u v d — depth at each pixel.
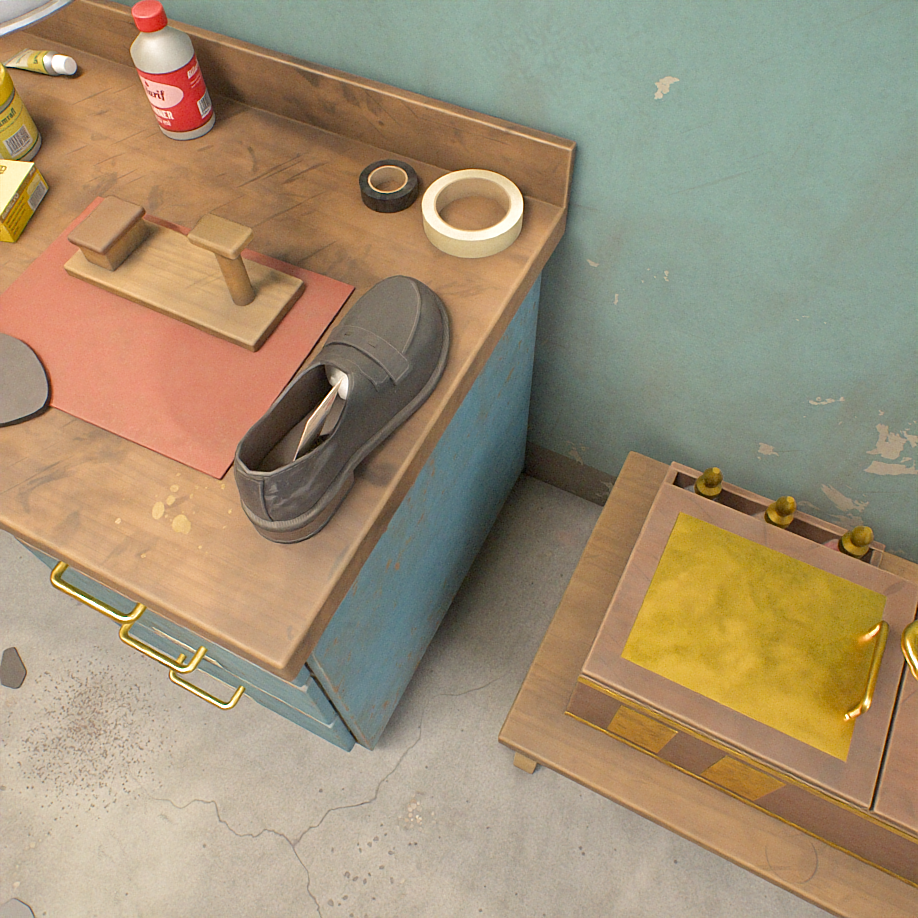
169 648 1.104
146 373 0.750
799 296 0.822
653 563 0.853
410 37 0.791
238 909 1.074
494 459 1.111
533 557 1.320
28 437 0.722
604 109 0.755
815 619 0.817
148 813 1.137
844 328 0.828
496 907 1.068
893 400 0.875
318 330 0.771
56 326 0.782
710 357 0.954
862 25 0.598
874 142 0.662
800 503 1.099
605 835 1.108
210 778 1.159
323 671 0.777
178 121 0.899
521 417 1.169
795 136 0.689
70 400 0.737
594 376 1.087
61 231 0.853
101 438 0.720
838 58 0.624
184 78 0.863
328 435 0.680
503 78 0.779
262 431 0.645
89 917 1.074
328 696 0.948
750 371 0.941
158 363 0.756
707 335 0.927
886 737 0.770
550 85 0.761
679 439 1.111
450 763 1.161
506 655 1.238
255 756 1.173
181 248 0.811
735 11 0.631
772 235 0.779
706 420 1.051
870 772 0.743
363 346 0.662
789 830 0.889
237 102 0.955
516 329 0.943
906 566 1.041
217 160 0.904
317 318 0.779
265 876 1.093
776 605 0.825
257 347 0.756
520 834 1.112
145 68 0.846
